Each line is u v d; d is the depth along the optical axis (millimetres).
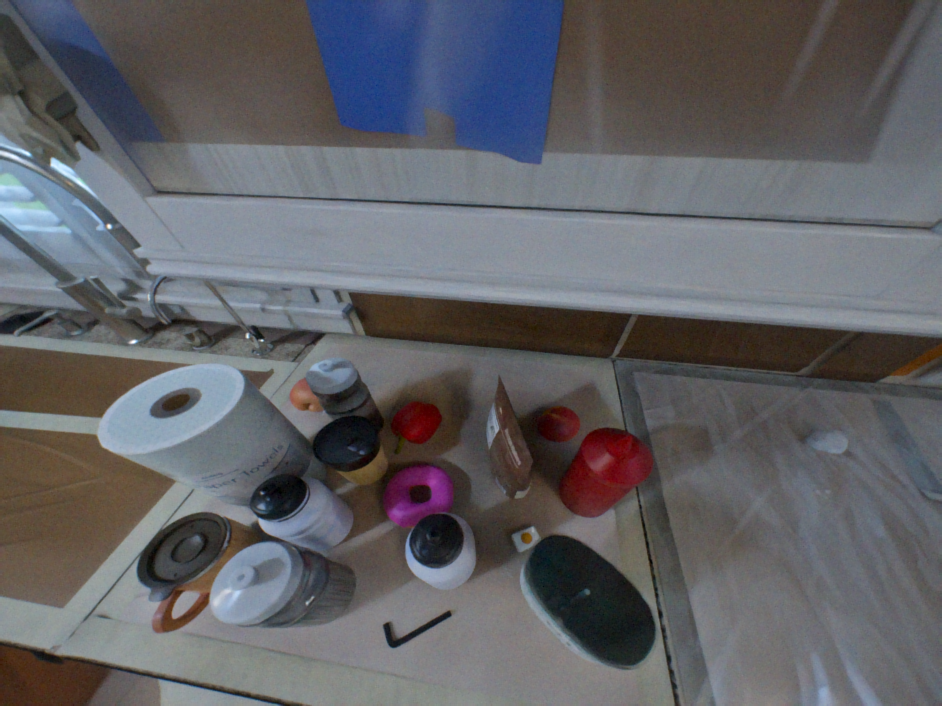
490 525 489
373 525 489
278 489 361
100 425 326
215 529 399
